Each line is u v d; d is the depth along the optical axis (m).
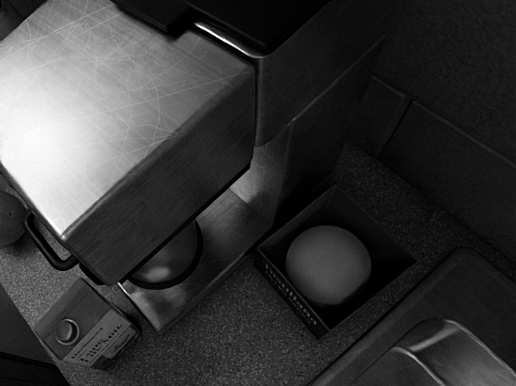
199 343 0.625
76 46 0.323
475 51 0.340
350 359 0.524
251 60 0.260
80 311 0.515
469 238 0.495
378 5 0.281
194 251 0.595
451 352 0.525
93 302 0.512
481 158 0.414
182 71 0.275
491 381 0.481
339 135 0.456
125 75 0.294
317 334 0.536
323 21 0.255
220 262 0.601
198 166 0.308
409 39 0.393
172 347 0.641
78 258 0.314
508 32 0.303
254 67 0.256
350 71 0.341
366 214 0.499
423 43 0.382
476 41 0.333
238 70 0.257
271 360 0.573
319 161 0.482
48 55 0.332
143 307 0.632
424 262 0.514
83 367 0.692
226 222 0.612
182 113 0.266
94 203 0.276
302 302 0.512
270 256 0.610
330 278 0.528
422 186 0.530
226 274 0.605
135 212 0.304
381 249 0.516
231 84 0.258
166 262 0.542
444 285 0.495
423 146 0.480
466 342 0.483
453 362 0.534
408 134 0.489
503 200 0.423
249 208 0.602
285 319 0.580
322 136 0.422
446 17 0.342
